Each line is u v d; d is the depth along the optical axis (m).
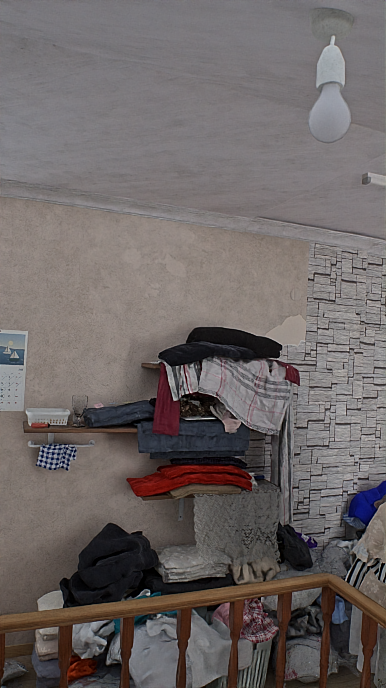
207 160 2.234
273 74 1.230
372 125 1.726
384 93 1.171
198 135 1.973
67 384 2.837
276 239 3.360
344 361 3.558
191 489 2.733
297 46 0.927
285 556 2.942
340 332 3.547
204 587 2.692
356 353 3.599
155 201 2.918
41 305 2.788
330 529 3.501
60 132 2.006
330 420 3.508
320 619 2.750
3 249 2.715
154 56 1.303
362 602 1.942
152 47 1.195
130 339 2.978
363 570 2.260
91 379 2.888
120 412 2.701
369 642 1.902
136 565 2.537
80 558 2.641
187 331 3.114
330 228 3.408
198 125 1.883
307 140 1.959
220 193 2.702
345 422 3.556
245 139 1.986
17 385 2.733
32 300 2.770
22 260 2.752
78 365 2.862
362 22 0.719
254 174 2.379
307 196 2.855
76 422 2.735
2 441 2.703
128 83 1.598
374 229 3.399
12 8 1.050
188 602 1.908
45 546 2.779
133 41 1.168
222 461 2.913
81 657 2.382
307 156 2.120
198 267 3.146
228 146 2.065
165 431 2.704
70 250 2.851
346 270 3.574
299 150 2.062
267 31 0.870
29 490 2.752
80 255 2.872
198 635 2.374
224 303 3.211
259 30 0.874
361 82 1.110
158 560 2.659
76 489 2.848
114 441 2.934
